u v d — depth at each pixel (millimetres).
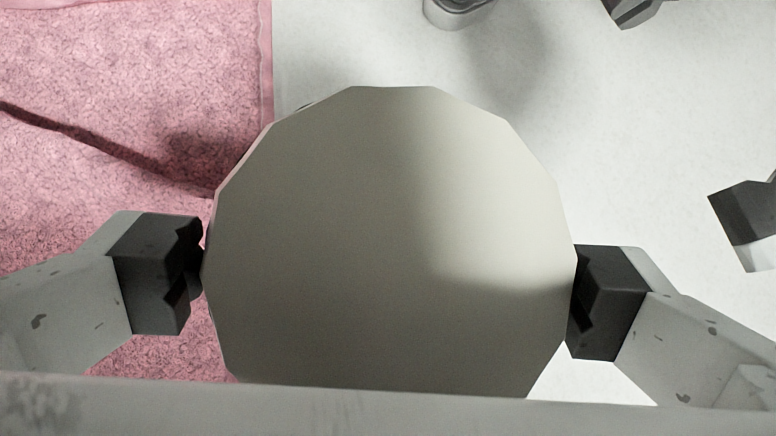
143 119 287
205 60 301
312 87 313
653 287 82
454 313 76
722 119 359
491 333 77
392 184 75
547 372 297
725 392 67
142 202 254
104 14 297
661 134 348
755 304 330
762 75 375
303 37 320
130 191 250
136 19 300
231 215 76
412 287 75
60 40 289
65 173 254
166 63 297
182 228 86
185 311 88
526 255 78
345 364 73
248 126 296
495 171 79
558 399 294
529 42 347
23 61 283
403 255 75
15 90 279
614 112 346
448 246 76
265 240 73
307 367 73
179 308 85
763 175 354
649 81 356
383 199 75
